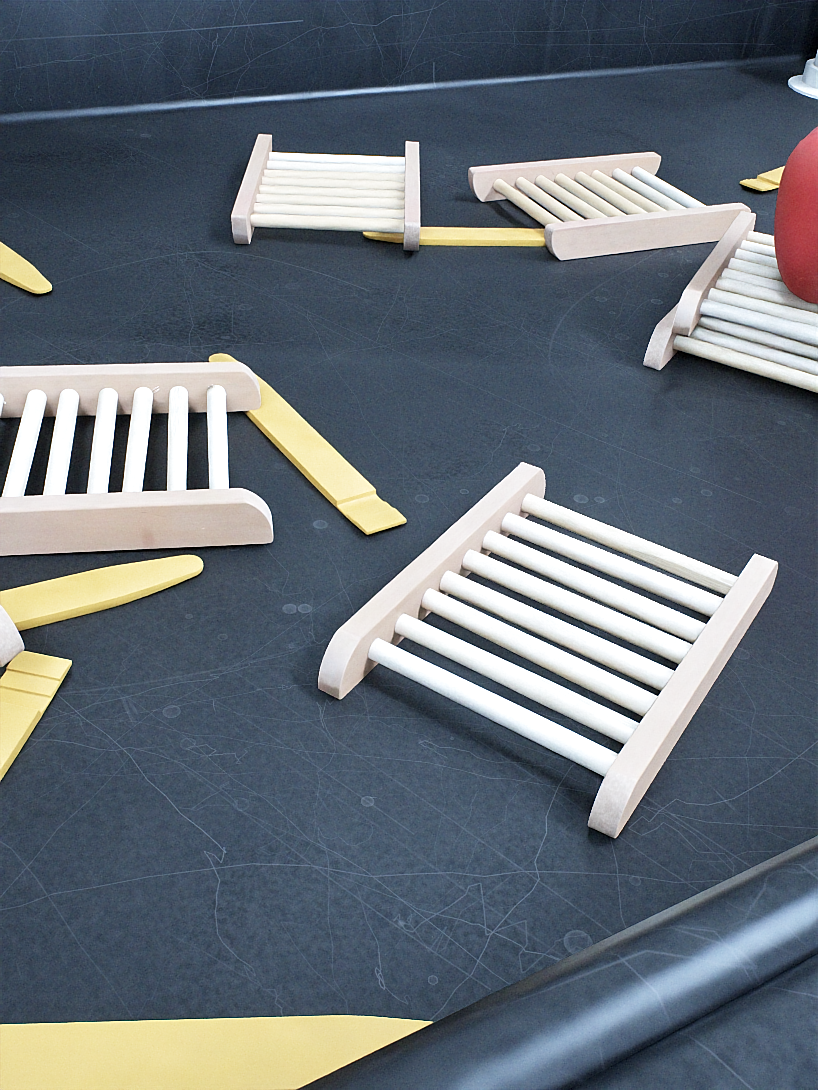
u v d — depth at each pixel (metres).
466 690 0.296
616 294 0.528
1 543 0.338
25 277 0.486
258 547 0.355
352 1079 0.113
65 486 0.358
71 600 0.323
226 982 0.237
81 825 0.266
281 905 0.253
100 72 0.661
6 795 0.271
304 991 0.237
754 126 0.761
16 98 0.646
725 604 0.324
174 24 0.666
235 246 0.538
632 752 0.275
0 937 0.241
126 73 0.668
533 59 0.798
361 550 0.358
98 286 0.493
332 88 0.736
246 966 0.240
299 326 0.478
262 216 0.540
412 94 0.760
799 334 0.452
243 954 0.243
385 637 0.314
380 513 0.369
